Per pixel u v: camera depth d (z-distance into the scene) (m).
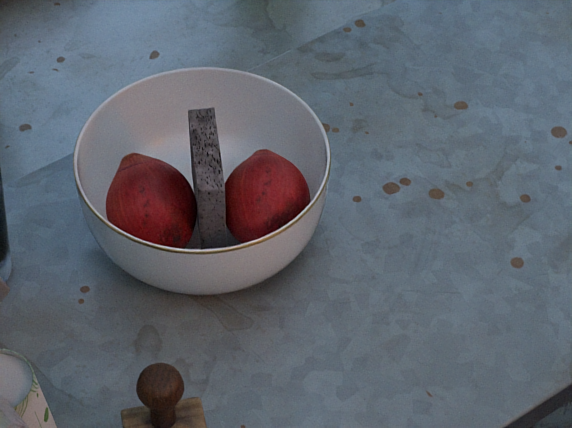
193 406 0.977
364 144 1.190
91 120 1.097
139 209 1.044
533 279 1.092
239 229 1.061
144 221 1.045
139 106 1.143
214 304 1.073
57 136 1.307
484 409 1.011
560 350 1.046
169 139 1.169
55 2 1.437
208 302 1.075
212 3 1.437
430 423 1.002
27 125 1.316
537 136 1.198
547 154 1.184
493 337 1.054
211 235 1.072
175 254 1.010
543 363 1.038
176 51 1.387
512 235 1.123
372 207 1.142
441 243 1.116
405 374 1.031
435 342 1.051
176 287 1.046
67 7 1.432
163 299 1.076
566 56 1.267
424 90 1.236
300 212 1.062
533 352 1.045
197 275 1.027
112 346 1.046
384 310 1.071
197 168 1.005
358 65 1.257
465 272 1.097
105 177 1.133
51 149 1.295
